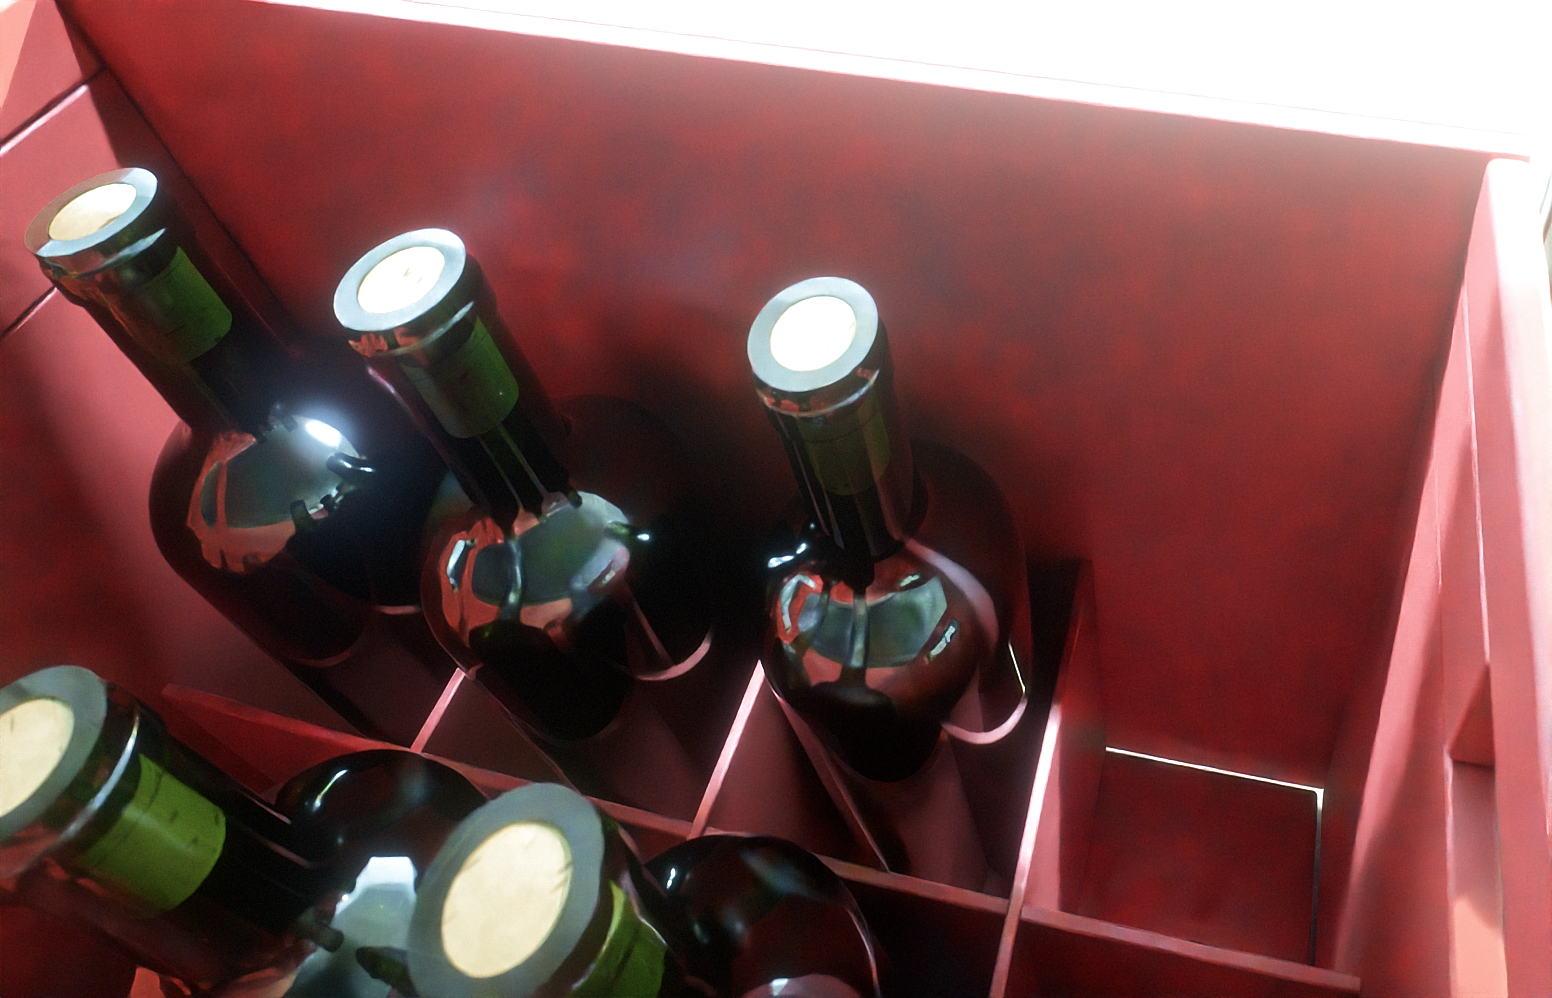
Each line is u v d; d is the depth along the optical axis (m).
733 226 0.276
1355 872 0.302
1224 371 0.276
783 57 0.240
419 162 0.285
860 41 1.141
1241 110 0.227
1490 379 0.192
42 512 0.277
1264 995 0.279
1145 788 0.425
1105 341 0.277
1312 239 0.242
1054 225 0.254
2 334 0.266
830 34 1.150
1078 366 0.285
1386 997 0.228
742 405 0.329
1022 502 0.333
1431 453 0.248
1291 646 0.359
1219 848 0.409
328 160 0.293
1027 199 0.250
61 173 0.276
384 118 0.277
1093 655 0.369
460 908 0.146
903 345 0.294
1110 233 0.252
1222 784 0.426
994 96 0.233
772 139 0.254
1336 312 0.255
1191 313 0.264
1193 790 0.424
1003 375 0.294
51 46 0.271
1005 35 1.148
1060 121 0.234
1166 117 0.228
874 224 0.266
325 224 0.312
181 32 0.271
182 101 0.289
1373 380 0.267
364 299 0.226
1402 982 0.212
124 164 0.292
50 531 0.280
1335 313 0.255
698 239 0.282
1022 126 0.237
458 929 0.144
